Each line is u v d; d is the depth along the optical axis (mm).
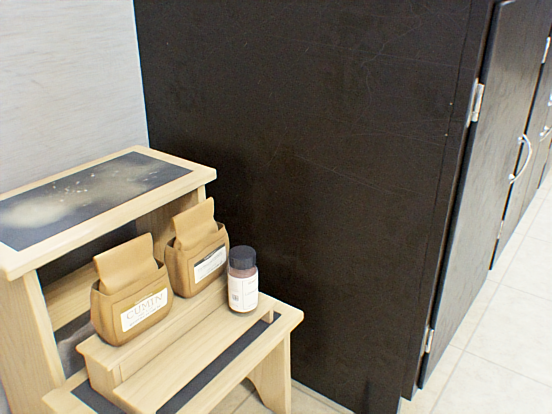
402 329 808
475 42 584
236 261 733
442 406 969
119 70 904
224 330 751
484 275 1103
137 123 973
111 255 629
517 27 671
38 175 832
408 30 624
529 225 1597
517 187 1140
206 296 763
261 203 887
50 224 676
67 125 850
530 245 1491
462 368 1056
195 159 945
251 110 820
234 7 763
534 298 1267
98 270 621
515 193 1141
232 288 756
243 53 786
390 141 695
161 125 966
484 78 613
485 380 1028
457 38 594
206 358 700
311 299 905
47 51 785
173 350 713
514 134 898
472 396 991
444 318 842
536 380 1029
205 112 883
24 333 690
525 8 678
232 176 904
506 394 996
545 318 1200
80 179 804
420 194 699
